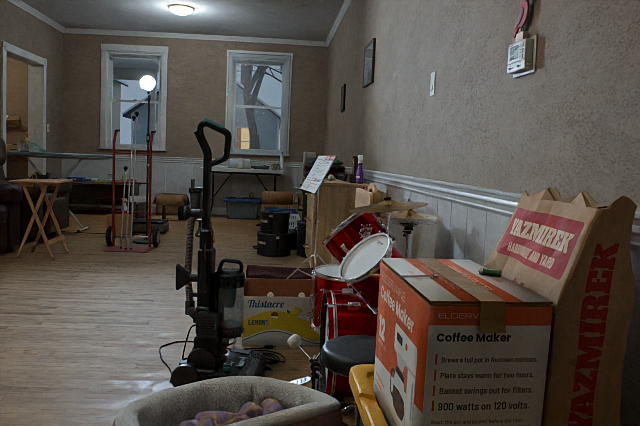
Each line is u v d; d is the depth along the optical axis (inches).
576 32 57.90
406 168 131.07
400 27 141.93
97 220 287.01
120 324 117.74
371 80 177.99
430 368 39.19
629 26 48.90
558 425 41.27
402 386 45.04
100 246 210.92
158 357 99.91
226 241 236.98
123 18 293.14
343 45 261.11
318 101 339.60
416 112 123.48
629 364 46.75
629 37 48.88
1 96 250.89
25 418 74.34
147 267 176.94
